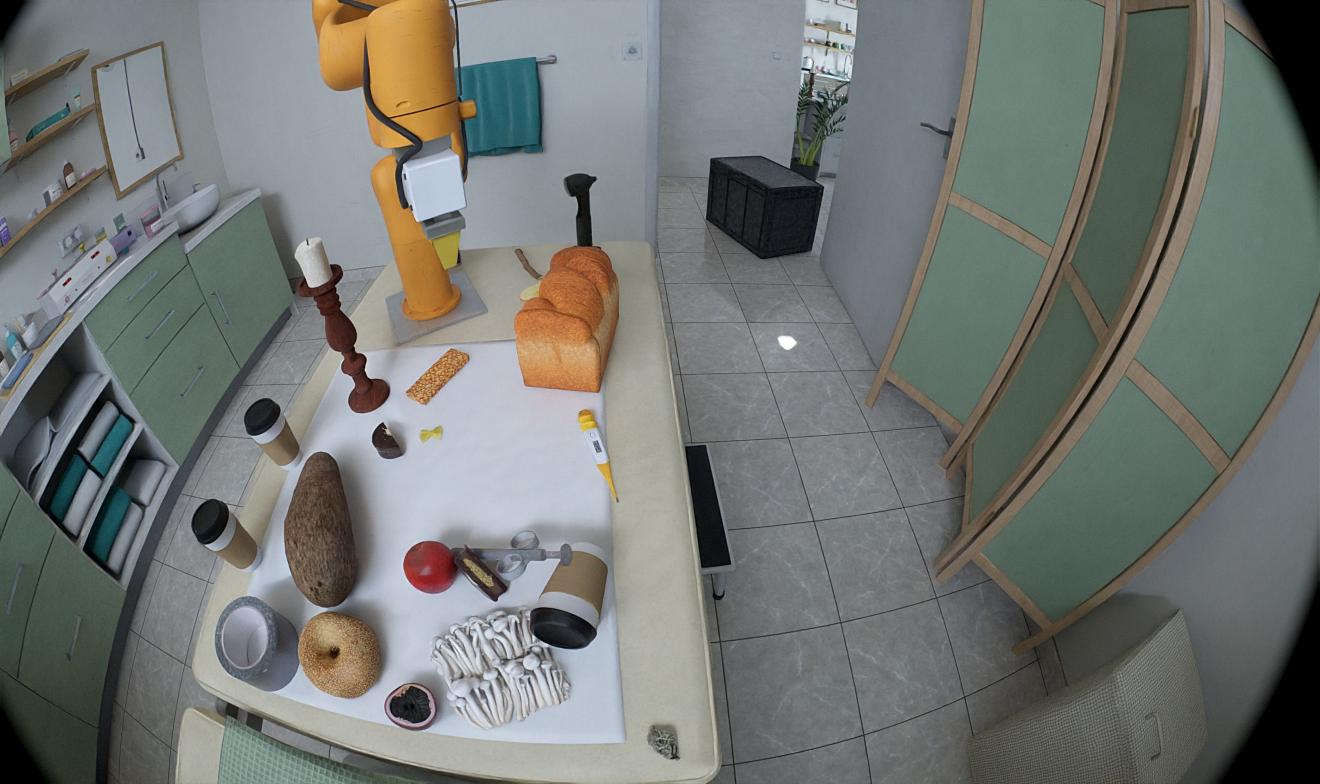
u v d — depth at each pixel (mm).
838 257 2167
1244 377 231
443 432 630
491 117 1783
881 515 1274
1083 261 689
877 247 1734
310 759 261
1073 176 683
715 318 2036
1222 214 214
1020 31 601
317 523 415
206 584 961
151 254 998
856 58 1633
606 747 337
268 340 1920
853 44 4817
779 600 1097
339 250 2229
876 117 1576
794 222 2388
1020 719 550
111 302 812
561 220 2244
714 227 2775
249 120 1595
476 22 1526
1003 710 724
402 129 305
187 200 1387
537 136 1864
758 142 3114
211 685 298
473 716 342
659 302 889
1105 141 539
